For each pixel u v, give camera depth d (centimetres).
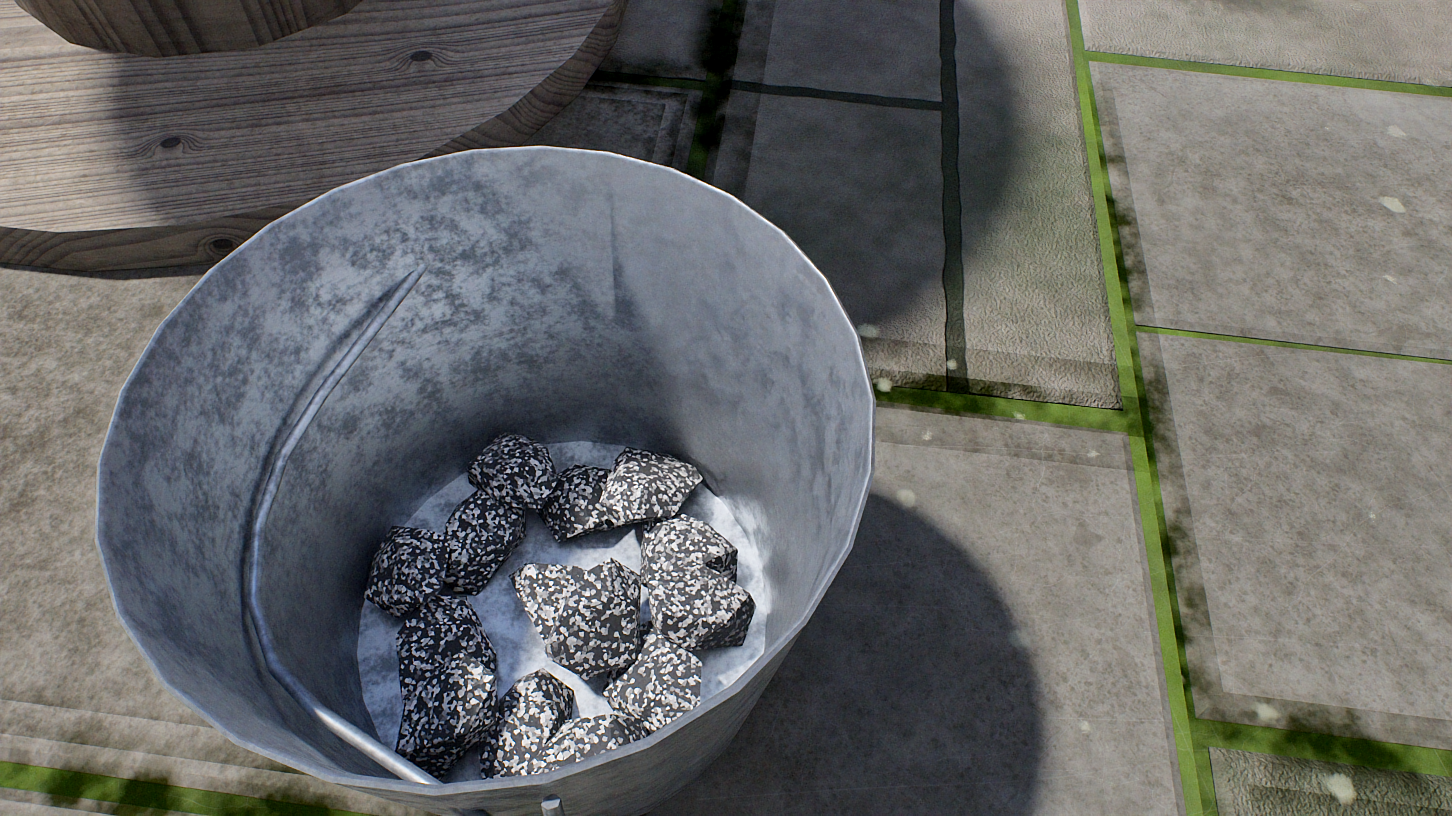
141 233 62.5
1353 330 65.1
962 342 63.4
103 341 61.4
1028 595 53.0
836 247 68.2
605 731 45.0
